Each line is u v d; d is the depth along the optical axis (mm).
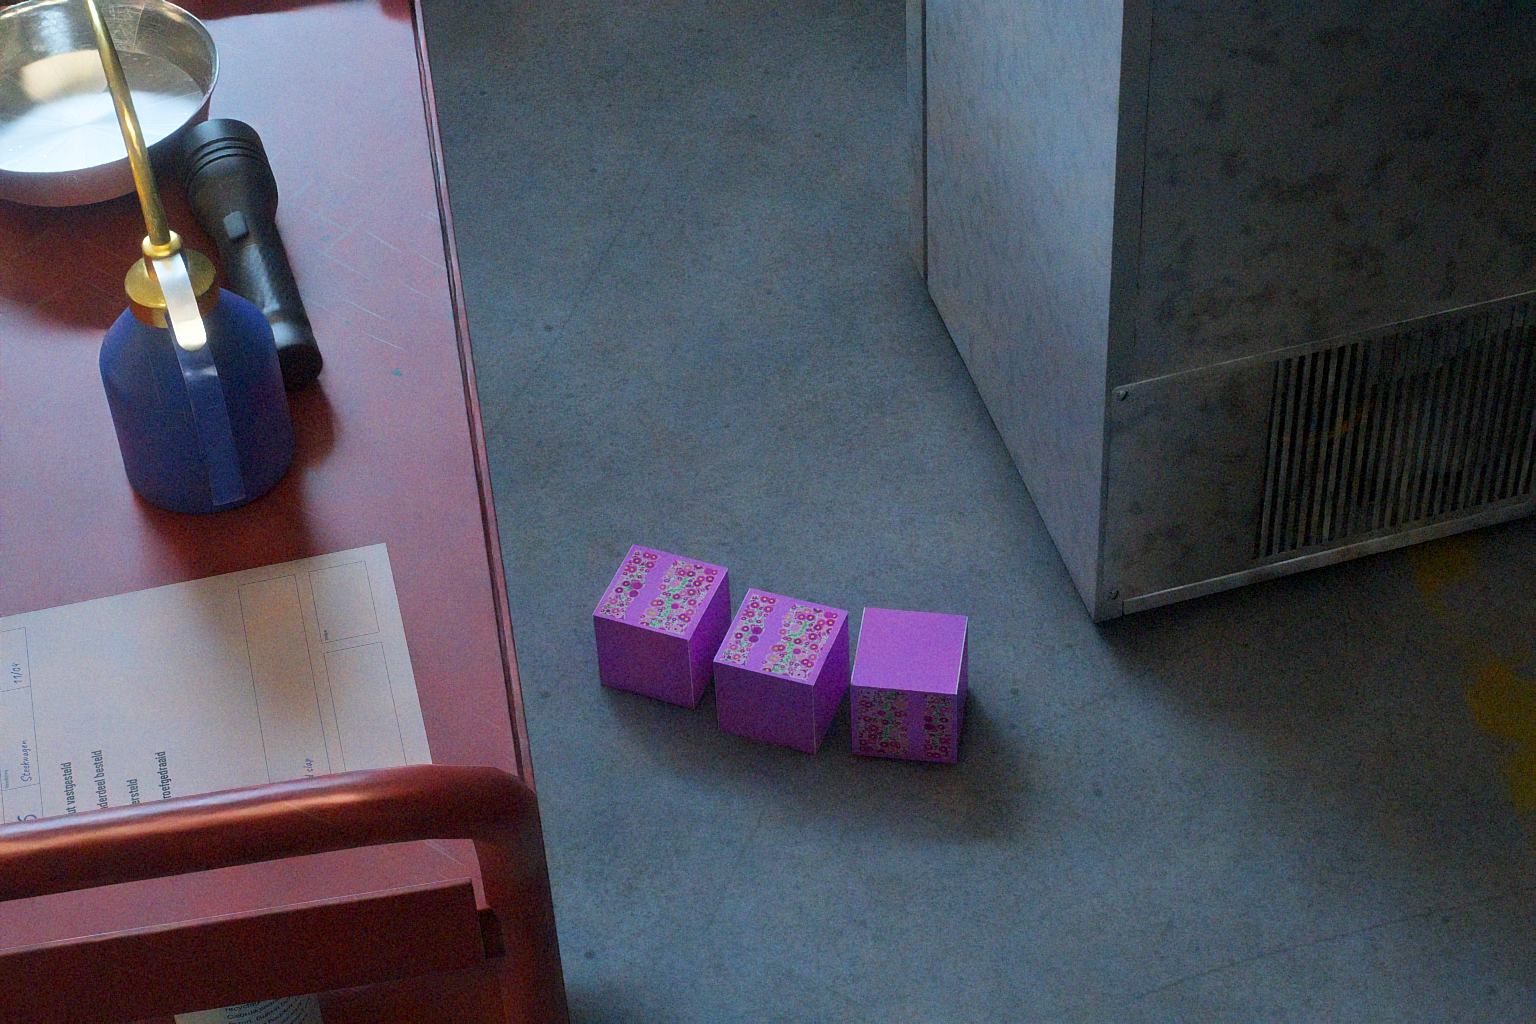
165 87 1625
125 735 1327
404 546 1401
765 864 2225
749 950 2172
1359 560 2410
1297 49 2018
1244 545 2338
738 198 2745
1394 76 2059
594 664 2365
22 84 1632
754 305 2645
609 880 2220
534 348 2617
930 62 2445
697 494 2489
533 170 2783
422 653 1355
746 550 2443
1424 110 2087
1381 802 2242
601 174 2775
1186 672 2337
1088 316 2182
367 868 1273
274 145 1607
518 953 1272
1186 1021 2116
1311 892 2189
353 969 1260
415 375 1480
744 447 2524
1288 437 2269
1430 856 2207
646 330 2628
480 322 2643
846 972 2156
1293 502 2320
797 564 2430
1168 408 2212
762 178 2763
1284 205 2111
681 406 2561
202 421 1344
